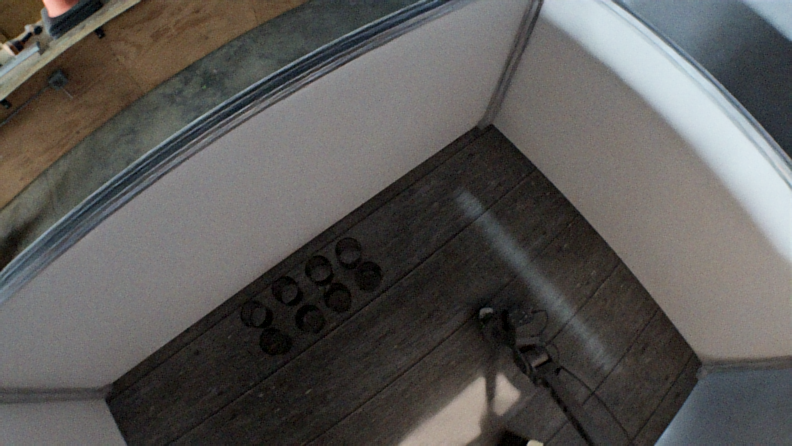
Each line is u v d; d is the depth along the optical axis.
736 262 0.707
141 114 2.496
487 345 1.033
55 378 0.722
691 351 0.985
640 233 0.986
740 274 0.708
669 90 0.665
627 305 1.062
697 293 0.875
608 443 0.567
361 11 2.875
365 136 0.875
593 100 0.880
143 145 2.380
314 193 0.936
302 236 1.100
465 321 1.062
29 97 1.847
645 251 1.002
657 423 0.903
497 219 1.187
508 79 1.091
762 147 0.513
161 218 0.609
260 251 0.990
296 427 0.948
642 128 0.791
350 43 0.567
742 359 0.796
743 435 0.786
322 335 1.052
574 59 0.852
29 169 2.199
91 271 0.568
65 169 2.327
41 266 0.436
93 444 0.776
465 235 1.167
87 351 0.746
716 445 0.856
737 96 1.061
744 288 0.711
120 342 0.830
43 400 0.699
